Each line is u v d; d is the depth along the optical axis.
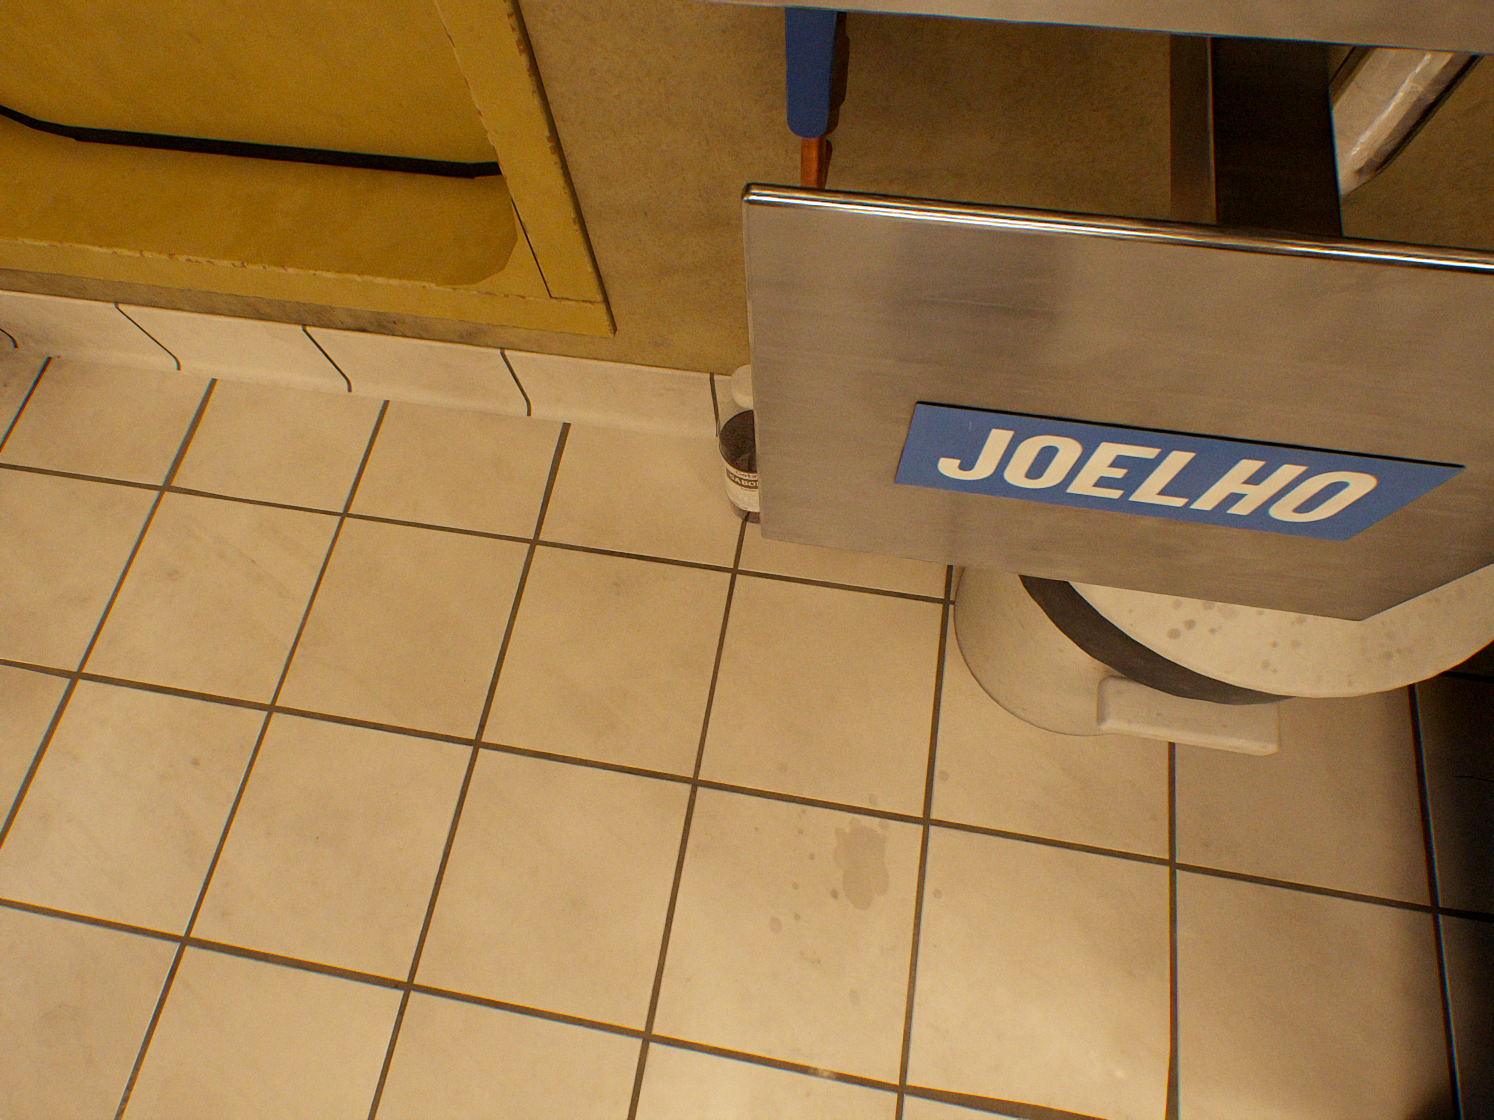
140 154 0.793
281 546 0.860
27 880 0.752
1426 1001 0.662
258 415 0.920
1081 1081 0.655
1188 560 0.237
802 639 0.795
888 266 0.147
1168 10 0.115
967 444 0.198
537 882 0.729
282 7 0.630
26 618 0.846
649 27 0.469
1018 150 0.502
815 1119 0.655
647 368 0.794
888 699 0.771
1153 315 0.147
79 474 0.905
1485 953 0.672
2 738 0.802
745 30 0.461
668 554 0.834
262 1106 0.678
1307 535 0.211
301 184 0.768
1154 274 0.138
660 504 0.855
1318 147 0.154
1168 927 0.691
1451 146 0.453
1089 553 0.244
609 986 0.696
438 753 0.774
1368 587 0.234
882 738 0.758
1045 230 0.134
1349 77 0.241
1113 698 0.510
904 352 0.169
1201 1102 0.646
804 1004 0.684
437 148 0.737
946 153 0.513
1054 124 0.482
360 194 0.760
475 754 0.773
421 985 0.705
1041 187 0.525
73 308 0.873
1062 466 0.200
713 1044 0.677
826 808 0.740
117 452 0.912
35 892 0.748
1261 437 0.176
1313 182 0.152
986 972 0.686
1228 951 0.682
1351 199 0.494
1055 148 0.497
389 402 0.917
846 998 0.684
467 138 0.720
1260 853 0.707
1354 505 0.194
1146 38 0.427
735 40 0.467
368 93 0.693
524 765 0.766
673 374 0.794
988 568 0.268
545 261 0.661
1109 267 0.138
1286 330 0.145
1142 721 0.504
